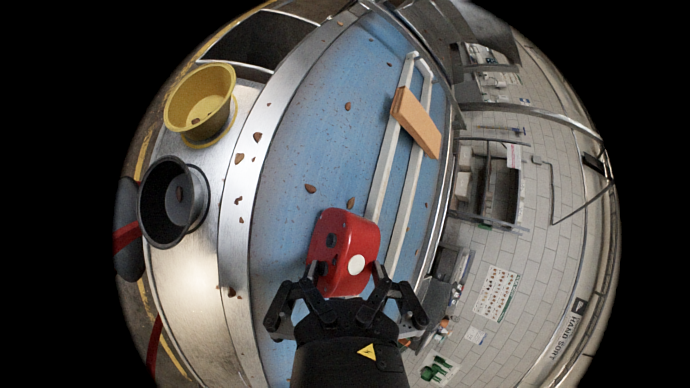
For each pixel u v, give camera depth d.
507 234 1.370
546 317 0.780
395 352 0.074
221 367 0.143
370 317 0.104
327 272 0.175
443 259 1.440
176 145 0.058
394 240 0.361
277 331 0.093
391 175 0.319
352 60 0.162
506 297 1.283
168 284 0.081
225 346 0.157
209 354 0.127
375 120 0.248
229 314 0.137
